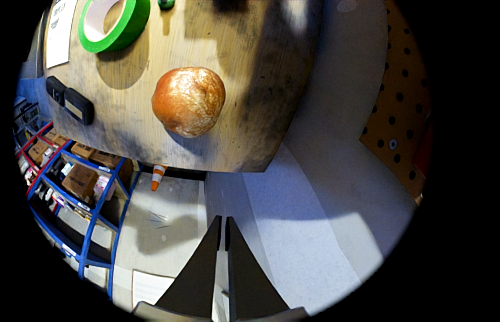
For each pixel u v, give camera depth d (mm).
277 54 168
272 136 243
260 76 183
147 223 805
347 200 89
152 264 470
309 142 184
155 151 226
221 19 136
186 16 127
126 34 100
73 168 551
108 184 625
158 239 708
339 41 117
